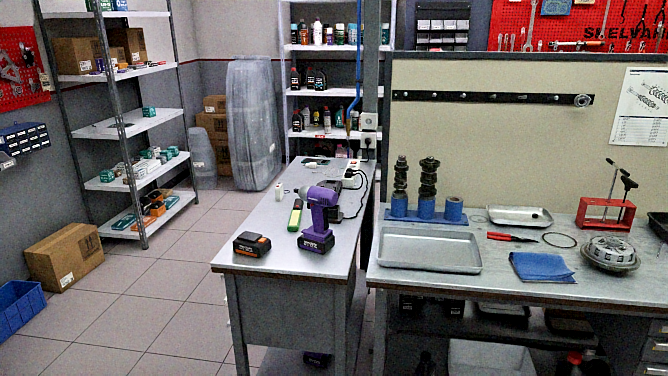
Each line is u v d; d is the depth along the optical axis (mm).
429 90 1711
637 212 1758
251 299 1547
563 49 3838
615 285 1321
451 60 1658
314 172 2275
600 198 1668
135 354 2289
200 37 4786
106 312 2615
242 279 1518
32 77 2704
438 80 1695
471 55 1633
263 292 1525
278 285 1501
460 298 1389
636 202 1743
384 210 1841
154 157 3780
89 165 3278
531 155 1744
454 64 1661
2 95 2470
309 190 1455
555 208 1812
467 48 3991
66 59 2853
